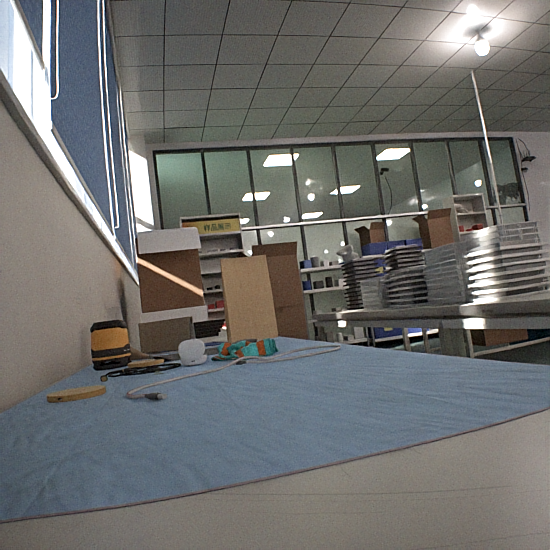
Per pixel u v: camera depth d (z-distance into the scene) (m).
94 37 2.907
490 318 2.290
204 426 0.466
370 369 0.691
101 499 0.289
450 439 0.325
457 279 2.815
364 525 0.216
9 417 0.648
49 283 1.423
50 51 1.412
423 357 0.741
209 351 1.497
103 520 0.255
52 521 0.256
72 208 1.972
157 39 4.746
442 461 0.285
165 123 6.851
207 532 0.230
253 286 1.790
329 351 0.999
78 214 2.116
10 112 1.121
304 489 0.273
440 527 0.201
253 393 0.618
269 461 0.331
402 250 4.478
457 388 0.482
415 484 0.256
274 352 1.136
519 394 0.414
